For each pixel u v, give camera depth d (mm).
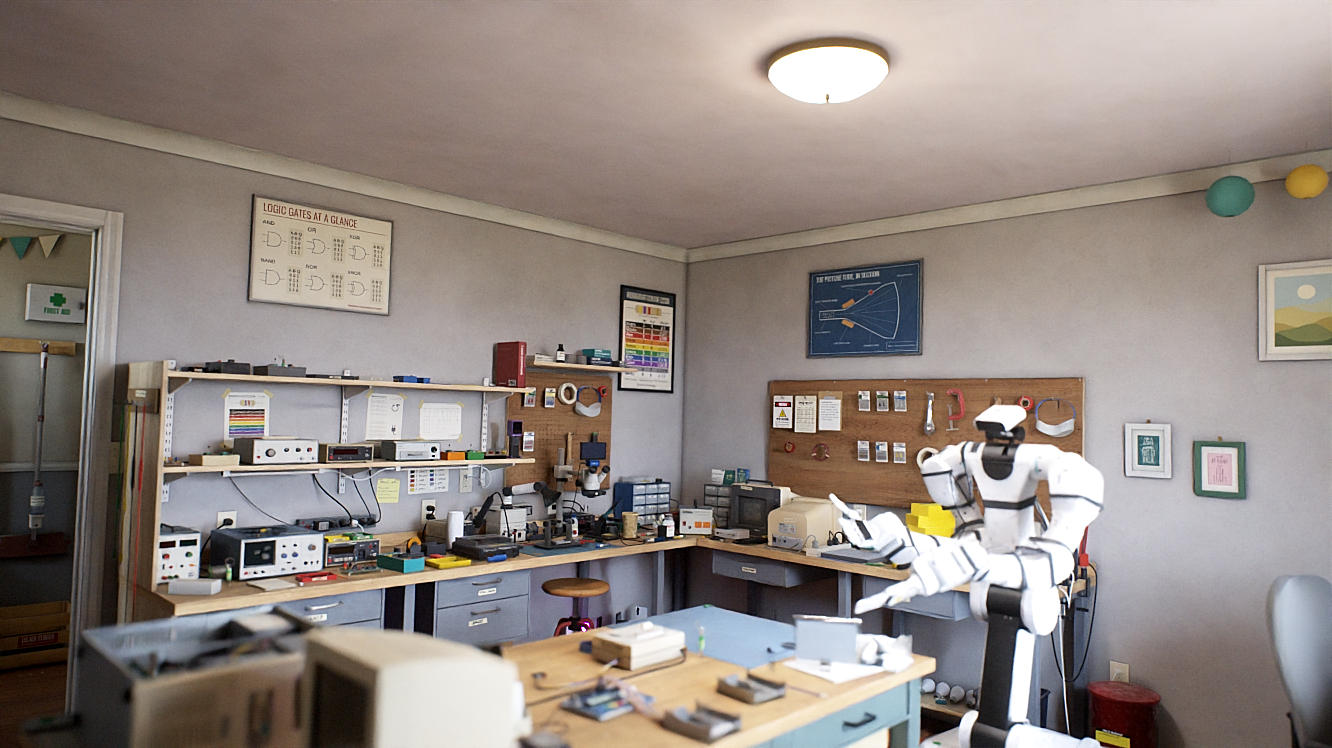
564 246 4676
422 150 3414
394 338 3950
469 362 4236
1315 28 2176
